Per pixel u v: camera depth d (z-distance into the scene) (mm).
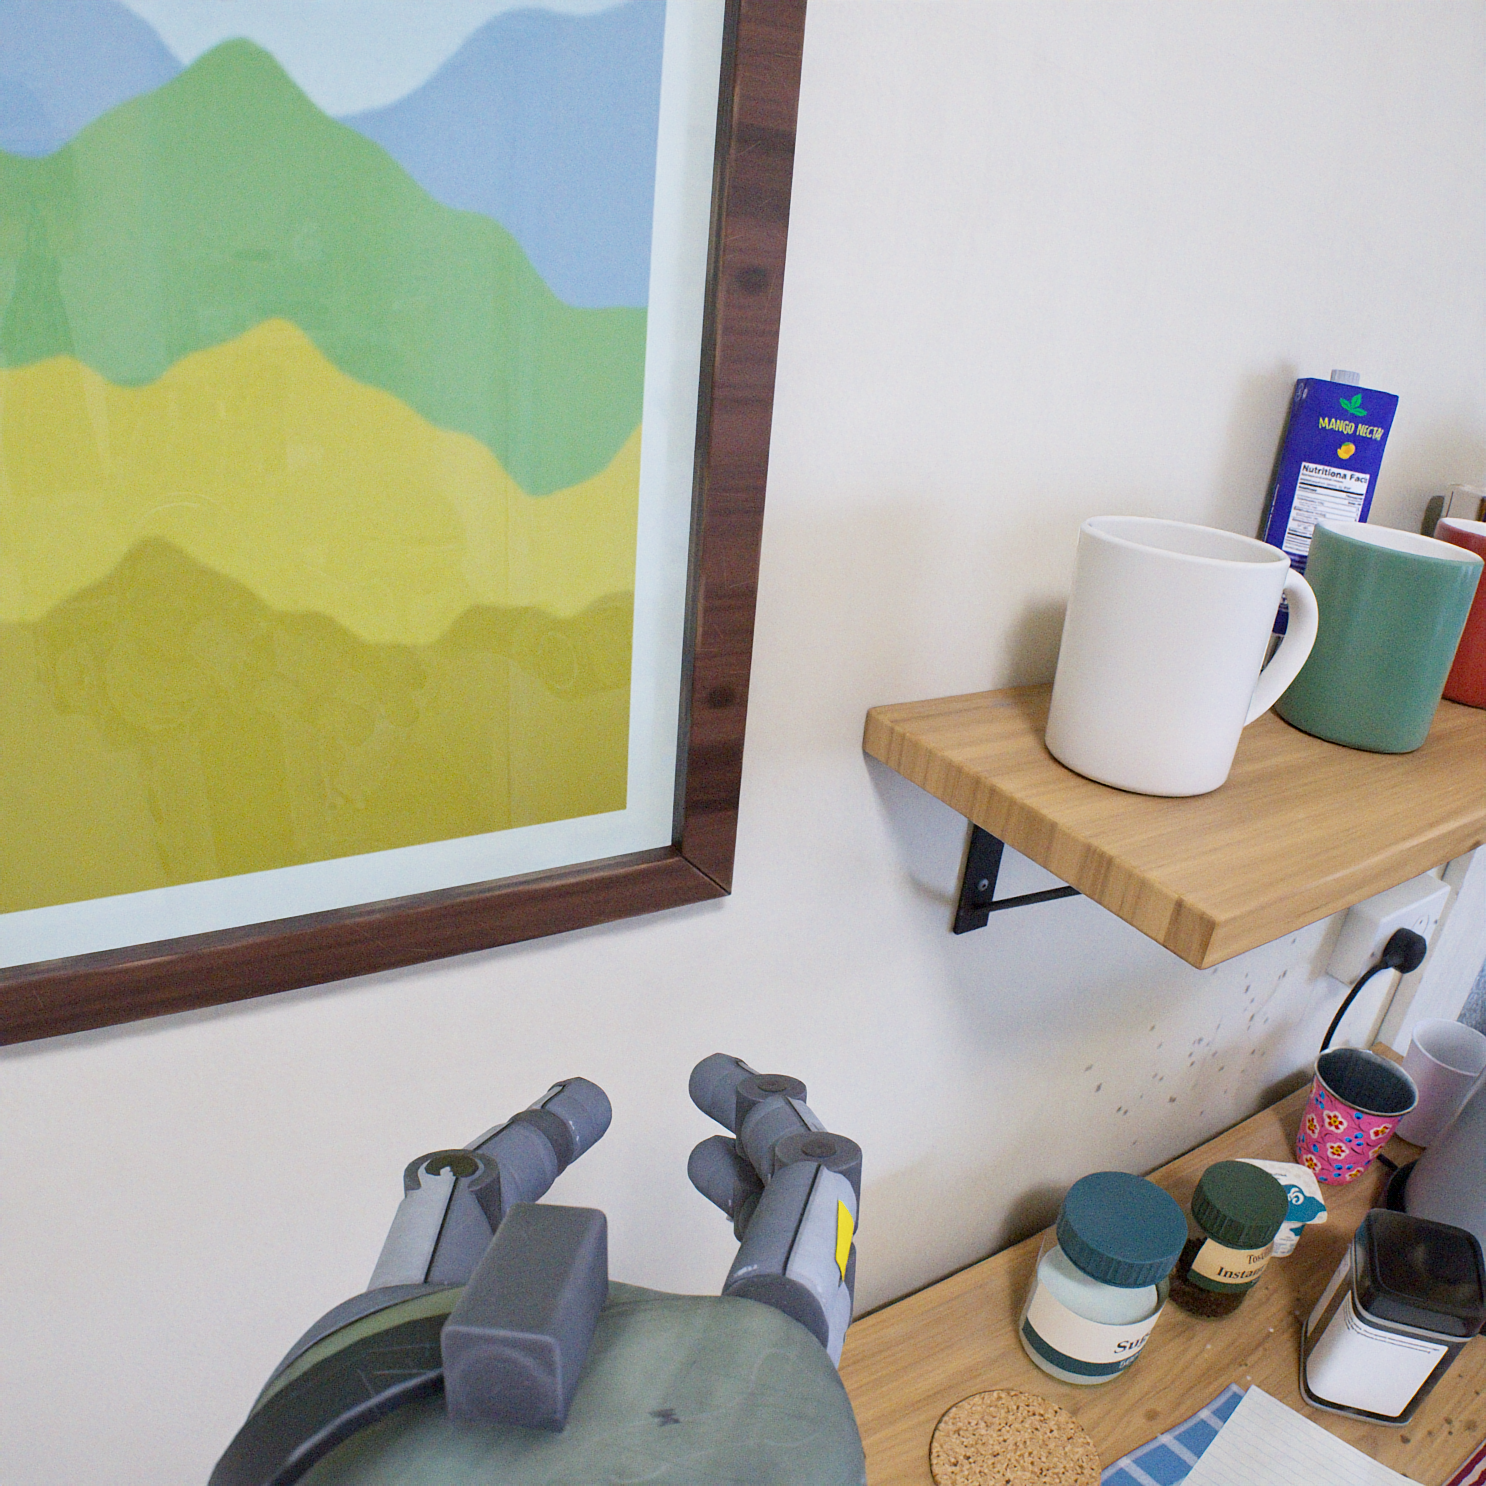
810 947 507
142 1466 431
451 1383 116
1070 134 397
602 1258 140
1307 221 485
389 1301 146
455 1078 432
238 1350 432
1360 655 443
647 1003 469
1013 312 418
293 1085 394
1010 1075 647
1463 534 519
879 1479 539
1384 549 425
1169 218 440
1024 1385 601
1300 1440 554
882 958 537
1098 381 456
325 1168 417
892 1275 681
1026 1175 715
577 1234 137
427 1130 436
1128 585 369
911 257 385
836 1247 178
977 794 406
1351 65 459
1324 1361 571
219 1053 373
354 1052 403
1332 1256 697
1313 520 517
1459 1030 819
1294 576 401
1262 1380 600
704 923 467
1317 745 462
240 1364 436
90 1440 410
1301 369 525
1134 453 485
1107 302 441
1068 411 454
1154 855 351
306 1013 385
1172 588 360
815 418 393
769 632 422
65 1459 407
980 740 436
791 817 467
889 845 506
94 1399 403
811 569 420
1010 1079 649
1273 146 454
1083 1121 725
